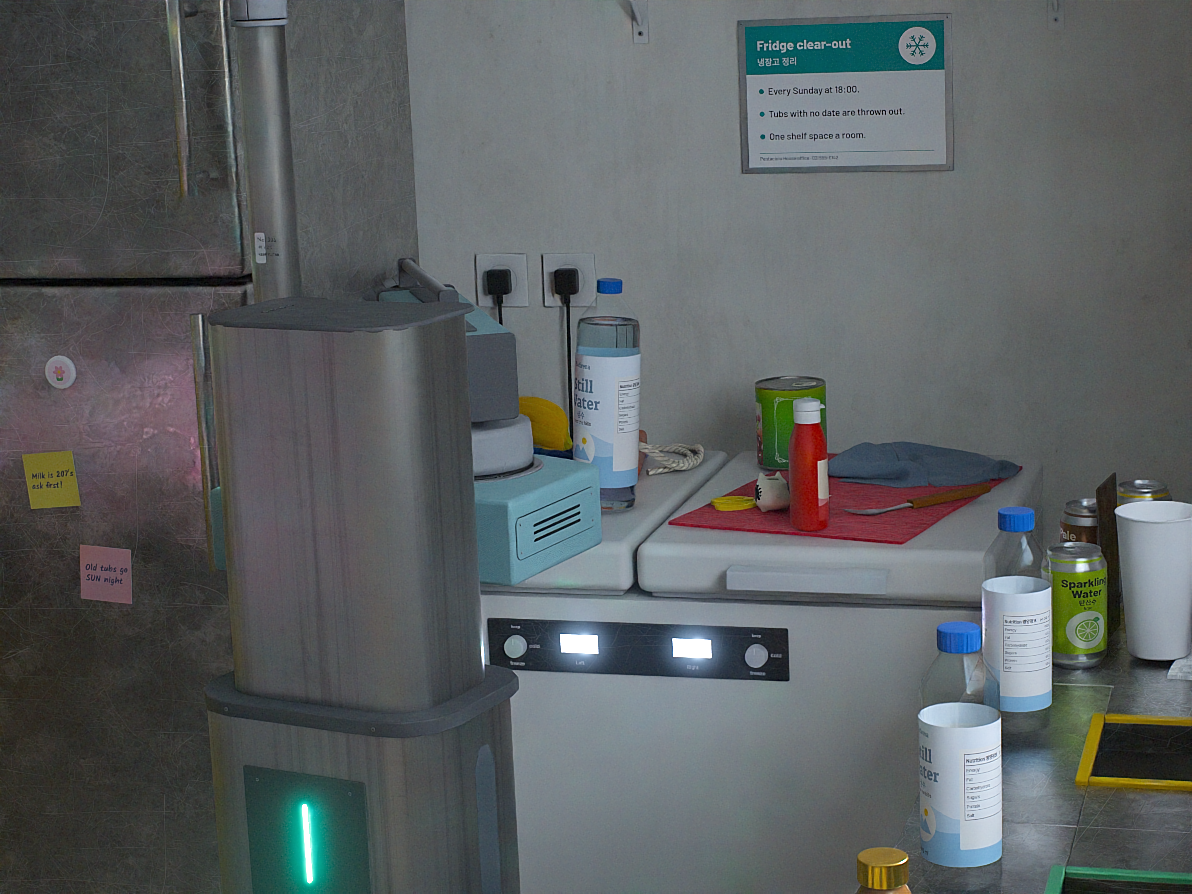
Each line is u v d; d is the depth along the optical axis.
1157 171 3.524
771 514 3.215
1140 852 1.999
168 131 3.160
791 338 3.727
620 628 3.136
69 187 3.216
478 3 3.757
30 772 3.418
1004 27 3.543
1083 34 3.514
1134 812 2.090
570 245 3.795
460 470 2.416
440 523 2.389
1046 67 3.538
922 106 3.593
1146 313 3.570
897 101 3.602
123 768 3.374
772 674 3.091
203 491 3.187
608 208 3.765
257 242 2.592
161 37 3.136
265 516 2.412
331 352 2.334
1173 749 2.319
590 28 3.715
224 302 3.187
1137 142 3.524
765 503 3.215
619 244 3.772
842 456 3.425
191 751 3.338
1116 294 3.576
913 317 3.667
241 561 2.439
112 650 3.341
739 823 3.149
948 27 3.560
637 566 3.118
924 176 3.620
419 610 2.377
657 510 3.291
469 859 2.425
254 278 2.608
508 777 2.485
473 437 2.587
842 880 3.125
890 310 3.675
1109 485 2.590
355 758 2.387
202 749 3.333
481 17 3.760
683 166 3.719
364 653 2.386
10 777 3.429
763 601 3.093
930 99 3.588
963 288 3.637
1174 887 1.933
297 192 3.337
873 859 1.607
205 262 3.183
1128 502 2.746
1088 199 3.560
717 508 3.249
